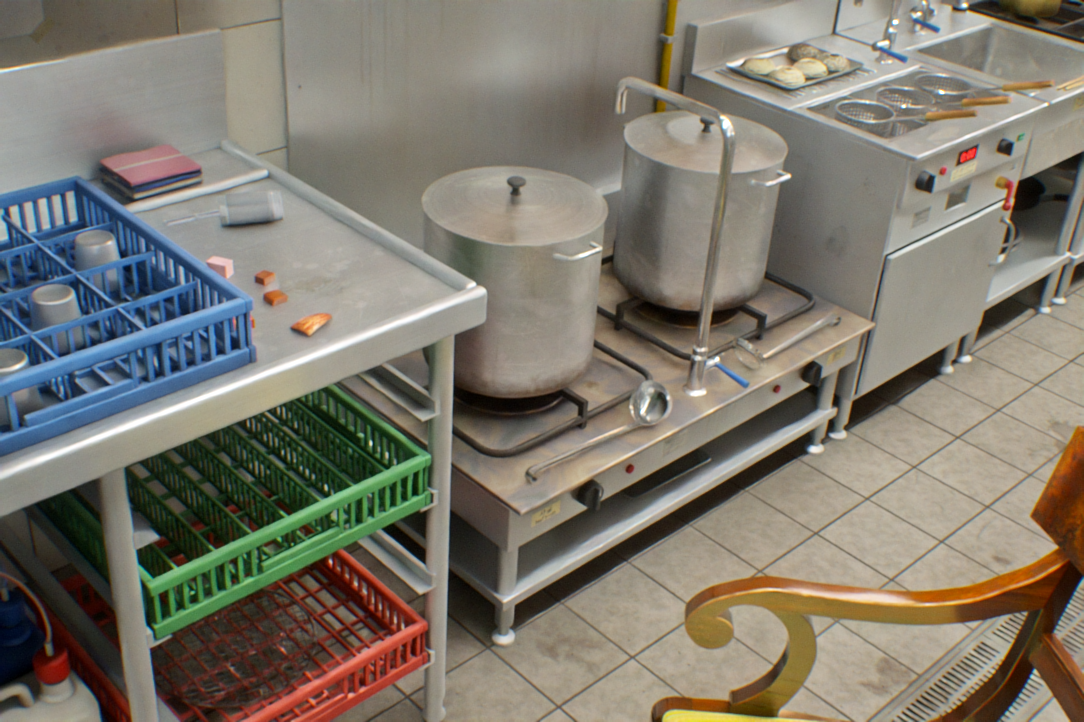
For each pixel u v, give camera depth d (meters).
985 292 3.430
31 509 2.011
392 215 2.749
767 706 1.895
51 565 2.524
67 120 2.139
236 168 2.295
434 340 1.897
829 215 3.034
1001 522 3.021
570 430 2.560
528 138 2.942
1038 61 3.675
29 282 1.897
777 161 2.763
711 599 1.796
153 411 1.605
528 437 2.530
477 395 2.643
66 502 1.911
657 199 2.768
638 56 3.089
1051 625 1.782
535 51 2.840
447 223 2.399
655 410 2.609
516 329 2.443
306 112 2.479
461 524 2.688
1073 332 3.840
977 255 3.291
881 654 2.618
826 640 2.643
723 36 3.229
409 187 2.749
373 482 1.994
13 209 2.101
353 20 2.465
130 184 2.129
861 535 2.946
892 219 2.917
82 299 1.796
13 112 2.069
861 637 2.659
